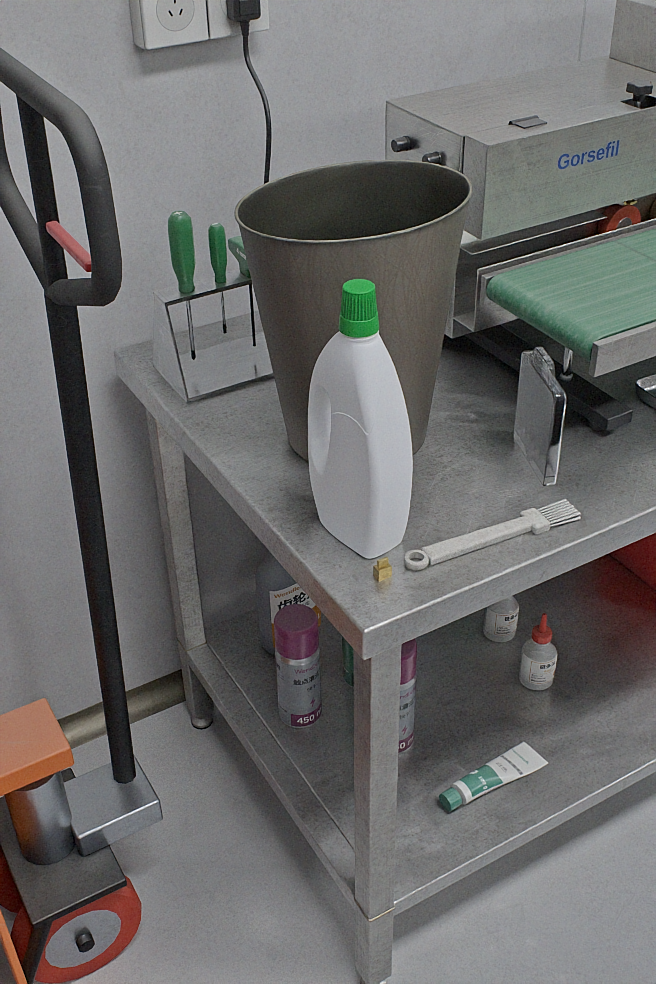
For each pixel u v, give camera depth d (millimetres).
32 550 1679
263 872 1681
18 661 1778
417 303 1139
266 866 1690
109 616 1318
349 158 1607
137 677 1936
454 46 1601
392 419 1040
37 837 1426
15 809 1398
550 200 1348
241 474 1258
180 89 1423
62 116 874
